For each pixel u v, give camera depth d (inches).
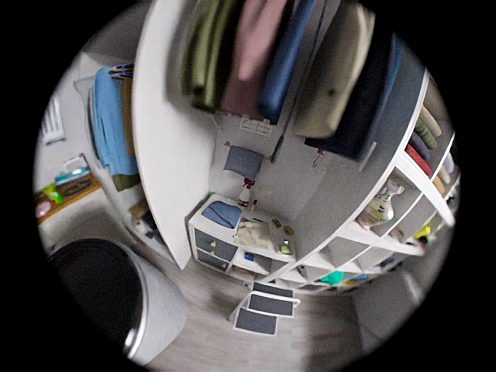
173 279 29.65
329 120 7.27
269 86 6.89
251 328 18.07
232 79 8.69
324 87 8.37
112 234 22.39
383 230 14.22
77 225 11.46
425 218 9.30
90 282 3.87
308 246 21.64
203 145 24.40
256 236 26.87
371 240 14.81
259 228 29.39
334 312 26.10
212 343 15.57
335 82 5.84
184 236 29.63
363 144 6.40
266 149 27.75
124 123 16.17
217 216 27.49
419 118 5.15
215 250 29.23
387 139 9.54
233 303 28.68
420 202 11.52
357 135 7.15
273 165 29.19
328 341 15.70
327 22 8.99
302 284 30.40
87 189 14.38
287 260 22.92
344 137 8.25
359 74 5.83
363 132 6.58
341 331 17.99
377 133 11.48
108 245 7.89
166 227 20.03
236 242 23.97
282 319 25.26
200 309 24.11
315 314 26.43
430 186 6.71
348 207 15.08
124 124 16.27
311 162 26.18
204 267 37.93
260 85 9.73
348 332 16.71
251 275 37.06
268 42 5.62
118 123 15.62
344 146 8.32
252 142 27.79
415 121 5.30
